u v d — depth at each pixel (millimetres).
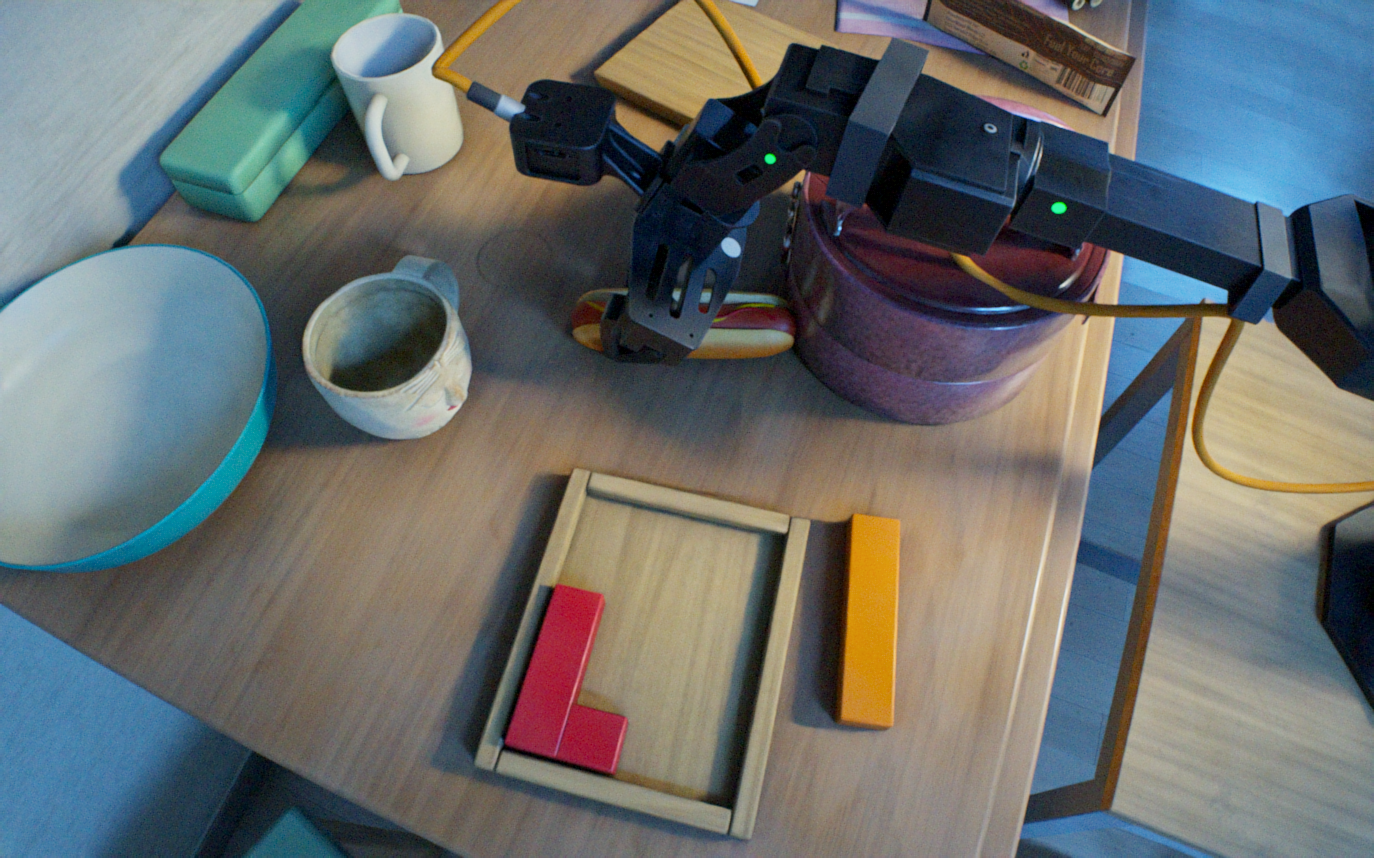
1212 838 493
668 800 401
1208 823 497
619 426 519
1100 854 1039
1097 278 441
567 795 416
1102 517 1272
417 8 733
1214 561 584
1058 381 533
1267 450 628
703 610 457
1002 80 679
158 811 897
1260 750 518
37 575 472
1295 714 529
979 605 462
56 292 514
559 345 549
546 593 452
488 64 690
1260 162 1663
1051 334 449
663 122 652
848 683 426
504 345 550
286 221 606
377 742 428
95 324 536
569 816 411
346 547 481
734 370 539
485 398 530
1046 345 461
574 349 548
